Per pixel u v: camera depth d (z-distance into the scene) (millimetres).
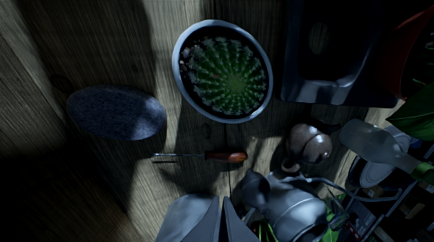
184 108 218
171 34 173
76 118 156
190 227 232
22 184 131
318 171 457
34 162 141
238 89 128
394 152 306
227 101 132
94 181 205
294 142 281
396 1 218
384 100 329
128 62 170
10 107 129
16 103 133
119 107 165
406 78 258
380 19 222
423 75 242
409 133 165
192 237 64
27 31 134
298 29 181
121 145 208
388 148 311
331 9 231
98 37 152
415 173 275
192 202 278
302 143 277
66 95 163
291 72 205
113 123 170
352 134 366
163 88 196
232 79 122
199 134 246
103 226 211
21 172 131
